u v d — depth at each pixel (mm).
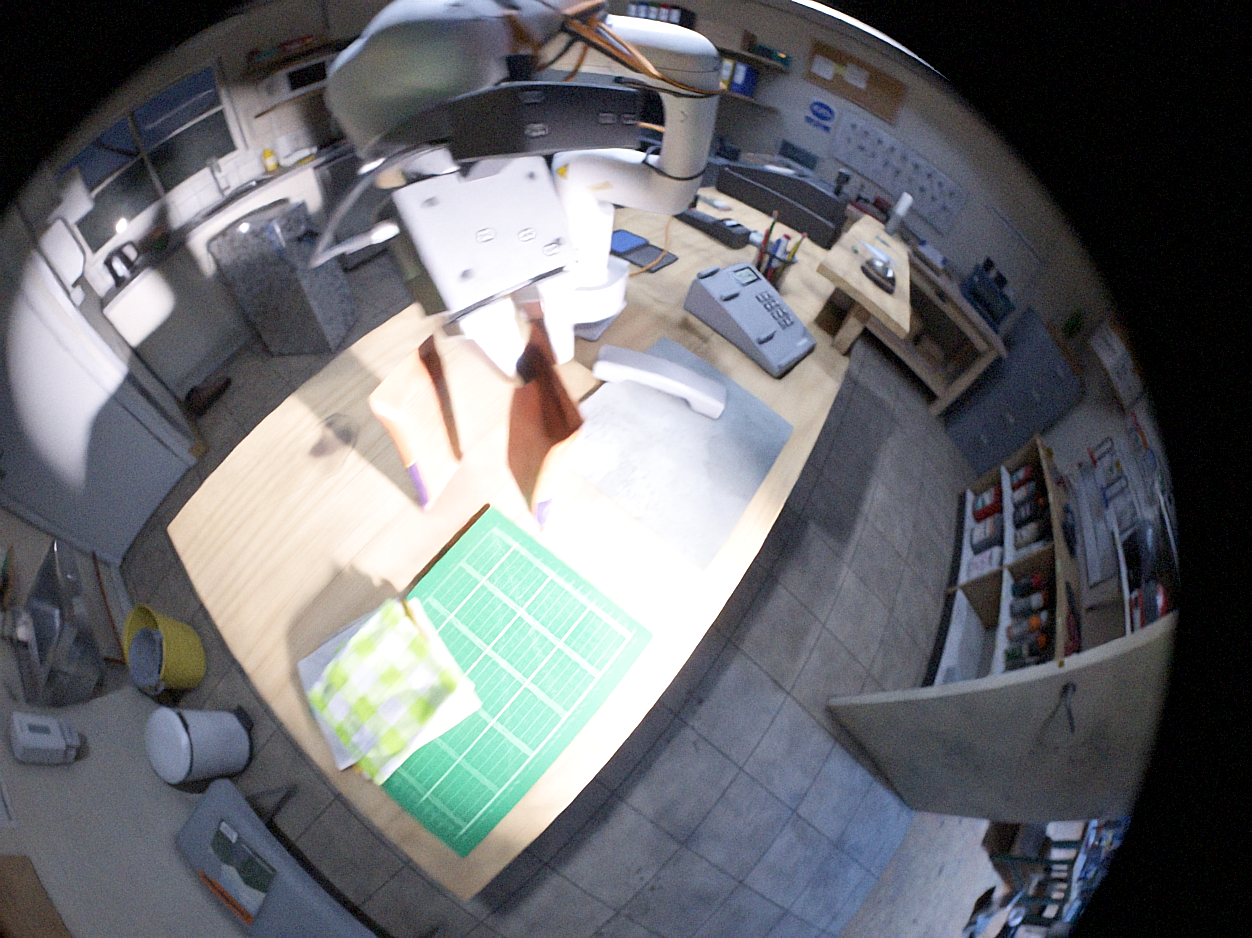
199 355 1550
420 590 407
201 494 446
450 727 362
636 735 1222
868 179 1031
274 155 1100
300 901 668
